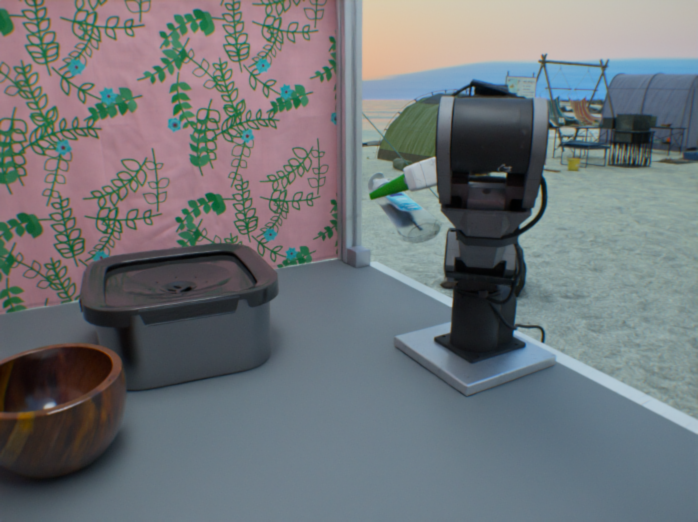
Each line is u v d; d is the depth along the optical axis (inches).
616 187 271.20
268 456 20.35
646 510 16.92
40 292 35.23
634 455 19.76
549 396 24.13
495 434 21.47
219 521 17.04
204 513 17.38
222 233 40.49
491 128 15.23
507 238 18.48
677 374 85.07
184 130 37.03
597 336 100.13
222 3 35.70
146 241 37.78
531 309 113.81
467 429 21.87
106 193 35.58
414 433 21.69
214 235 40.31
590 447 20.39
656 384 82.31
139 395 24.62
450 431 21.76
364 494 18.27
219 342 25.71
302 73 39.90
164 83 35.43
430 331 29.85
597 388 24.66
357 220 43.72
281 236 42.72
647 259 147.97
